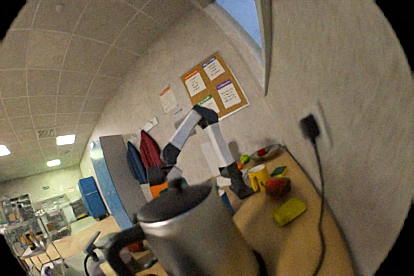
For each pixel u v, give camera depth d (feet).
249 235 0.845
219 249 0.352
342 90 0.262
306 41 0.322
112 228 7.098
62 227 5.909
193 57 4.183
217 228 0.390
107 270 0.629
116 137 6.359
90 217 11.762
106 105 7.642
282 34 0.468
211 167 3.476
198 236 0.349
